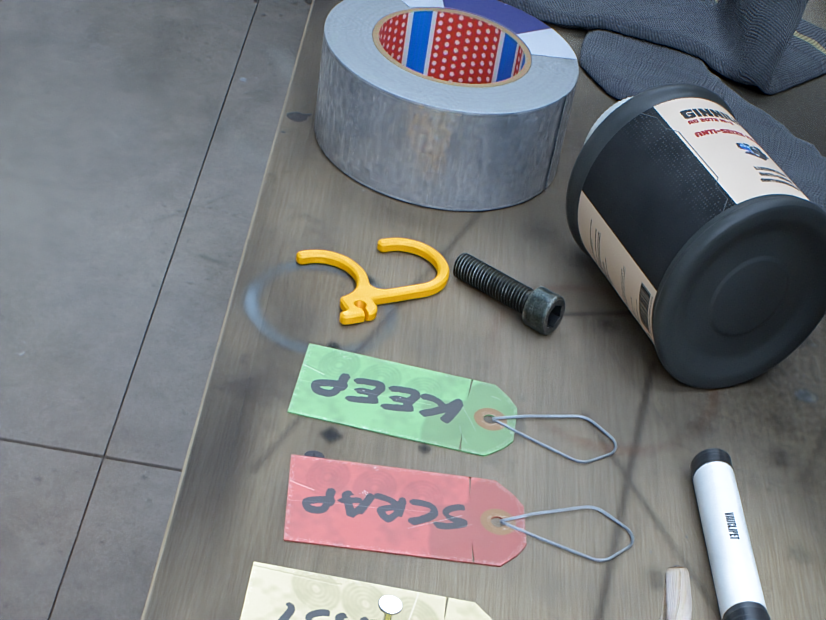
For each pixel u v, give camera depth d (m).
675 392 0.637
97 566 1.644
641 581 0.549
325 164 0.728
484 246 0.697
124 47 2.510
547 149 0.719
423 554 0.540
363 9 0.738
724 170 0.597
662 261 0.598
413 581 0.531
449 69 0.771
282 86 2.497
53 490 1.719
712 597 0.549
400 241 0.678
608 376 0.638
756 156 0.609
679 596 0.457
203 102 2.417
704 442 0.615
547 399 0.620
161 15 2.615
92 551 1.659
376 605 0.518
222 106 2.422
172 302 2.015
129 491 1.737
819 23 0.947
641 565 0.555
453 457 0.583
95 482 1.748
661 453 0.605
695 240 0.584
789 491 0.601
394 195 0.712
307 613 0.510
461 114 0.679
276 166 0.720
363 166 0.711
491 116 0.682
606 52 0.848
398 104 0.682
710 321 0.615
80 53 2.471
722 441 0.617
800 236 0.598
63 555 1.648
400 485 0.565
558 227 0.719
